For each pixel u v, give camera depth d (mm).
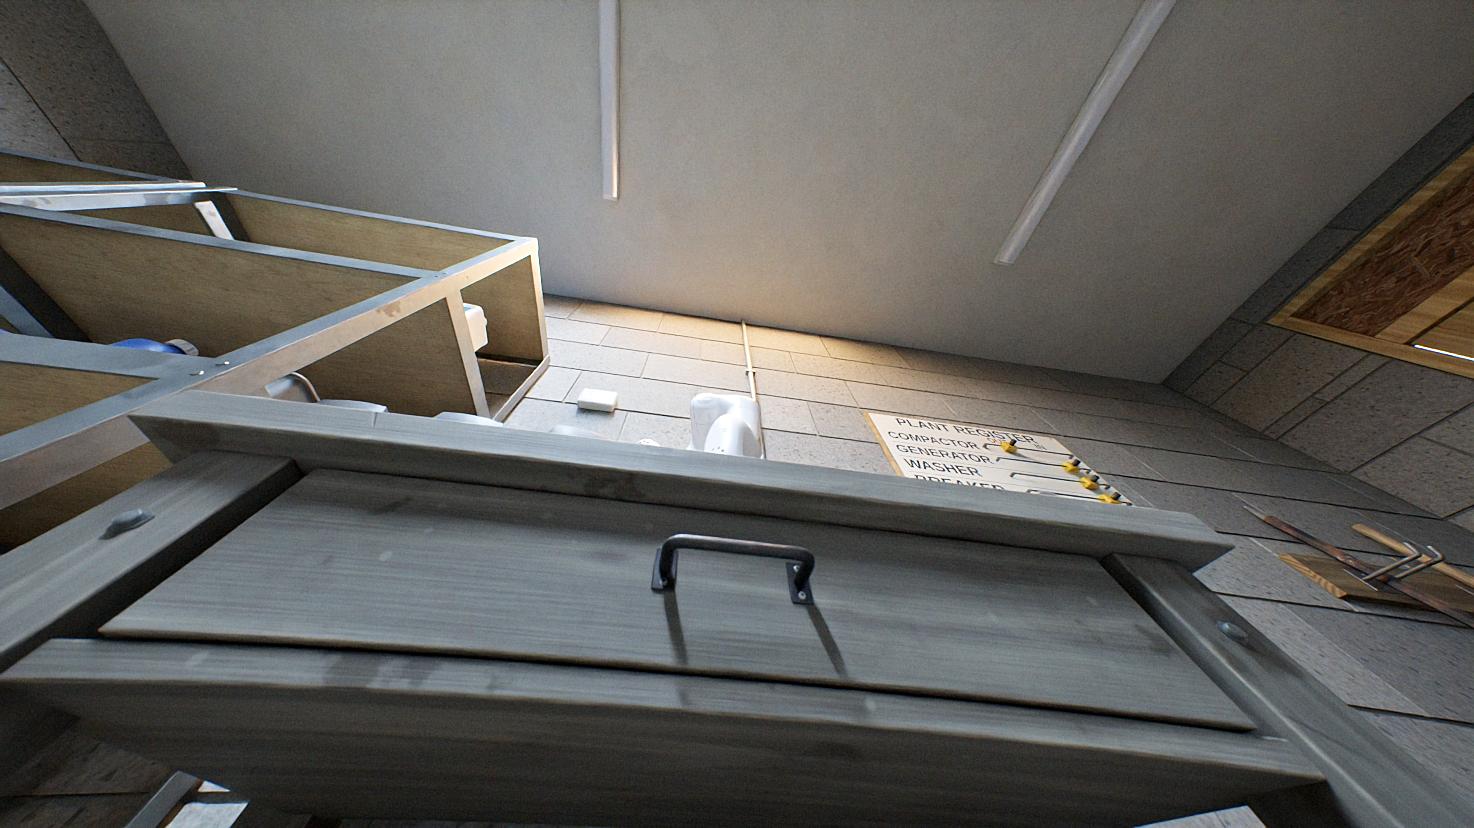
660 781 313
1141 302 1997
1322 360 1734
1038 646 285
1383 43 1452
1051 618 307
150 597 230
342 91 1557
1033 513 357
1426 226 1602
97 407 366
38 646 210
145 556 243
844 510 347
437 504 307
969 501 358
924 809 346
